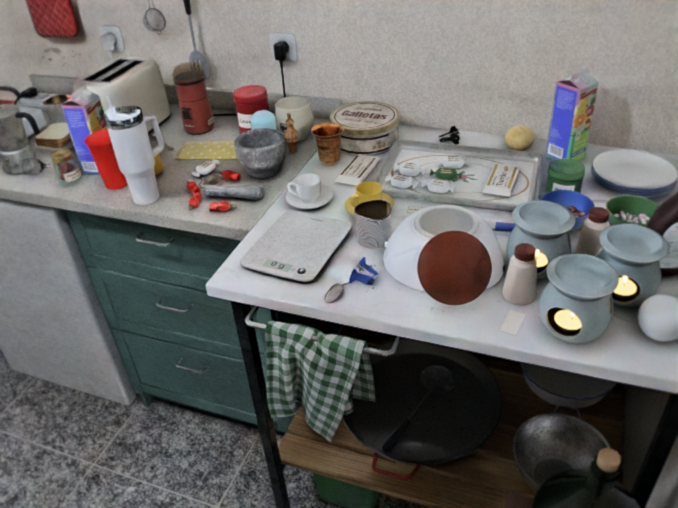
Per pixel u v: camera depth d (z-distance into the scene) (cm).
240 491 188.0
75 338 198.4
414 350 195.1
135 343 191.8
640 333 106.8
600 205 139.6
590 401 166.3
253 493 187.2
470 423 172.5
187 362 188.6
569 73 156.6
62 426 212.0
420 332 111.7
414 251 117.6
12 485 193.7
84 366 207.0
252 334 136.5
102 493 189.9
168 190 157.3
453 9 157.7
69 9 194.0
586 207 132.6
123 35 198.6
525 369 181.8
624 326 108.4
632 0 141.8
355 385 127.6
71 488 191.9
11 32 214.7
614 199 131.8
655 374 99.2
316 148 170.7
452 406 177.7
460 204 142.9
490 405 176.4
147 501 186.9
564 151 153.6
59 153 160.0
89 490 191.0
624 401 205.7
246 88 176.2
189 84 173.3
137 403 218.6
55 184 164.0
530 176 151.1
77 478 194.8
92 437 207.6
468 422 172.8
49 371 218.5
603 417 171.3
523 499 124.6
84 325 191.8
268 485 189.2
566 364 103.9
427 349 194.5
